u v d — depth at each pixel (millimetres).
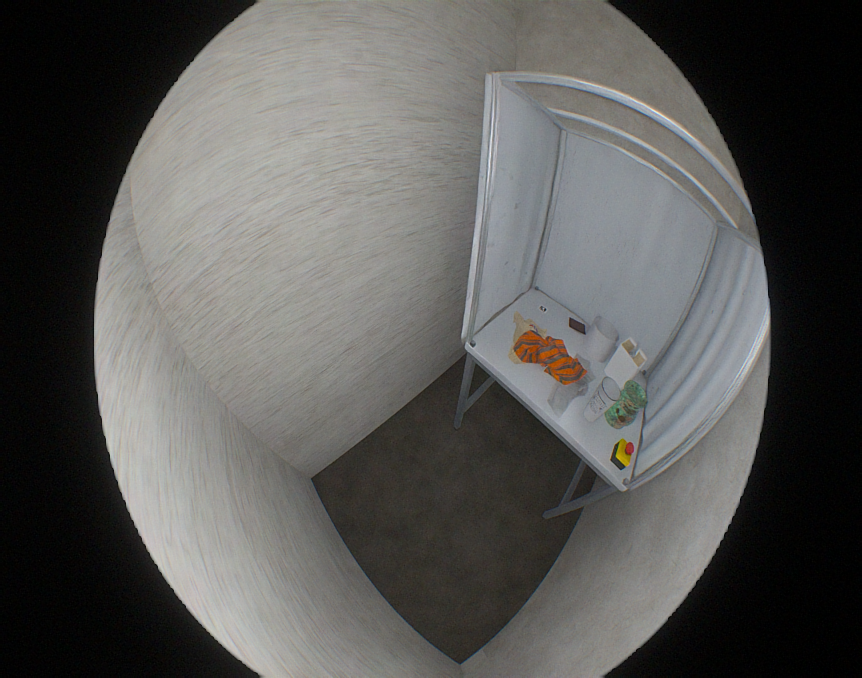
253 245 414
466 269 1208
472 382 1592
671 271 470
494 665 230
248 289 455
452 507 1017
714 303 217
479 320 876
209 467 261
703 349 268
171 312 253
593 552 498
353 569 665
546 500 990
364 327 876
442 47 382
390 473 1143
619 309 779
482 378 1616
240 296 441
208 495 203
